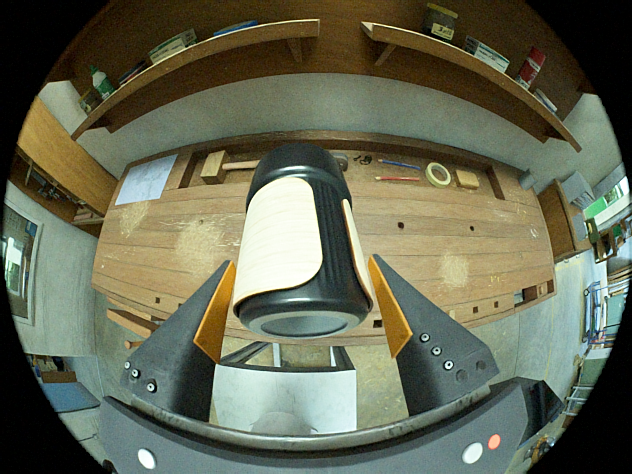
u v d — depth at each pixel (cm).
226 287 8.6
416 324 5.8
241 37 21.9
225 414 35.2
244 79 44.6
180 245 53.1
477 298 45.1
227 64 38.2
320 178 12.7
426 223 53.6
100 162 63.1
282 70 43.0
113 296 46.6
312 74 46.4
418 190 57.4
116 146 57.7
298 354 118.8
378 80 46.5
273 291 7.5
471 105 45.2
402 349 6.1
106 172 70.2
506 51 17.6
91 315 112.7
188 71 36.6
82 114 28.4
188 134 65.3
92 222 86.1
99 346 104.9
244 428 33.8
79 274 104.7
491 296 44.8
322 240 9.4
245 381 39.4
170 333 5.1
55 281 63.6
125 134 53.4
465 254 49.9
